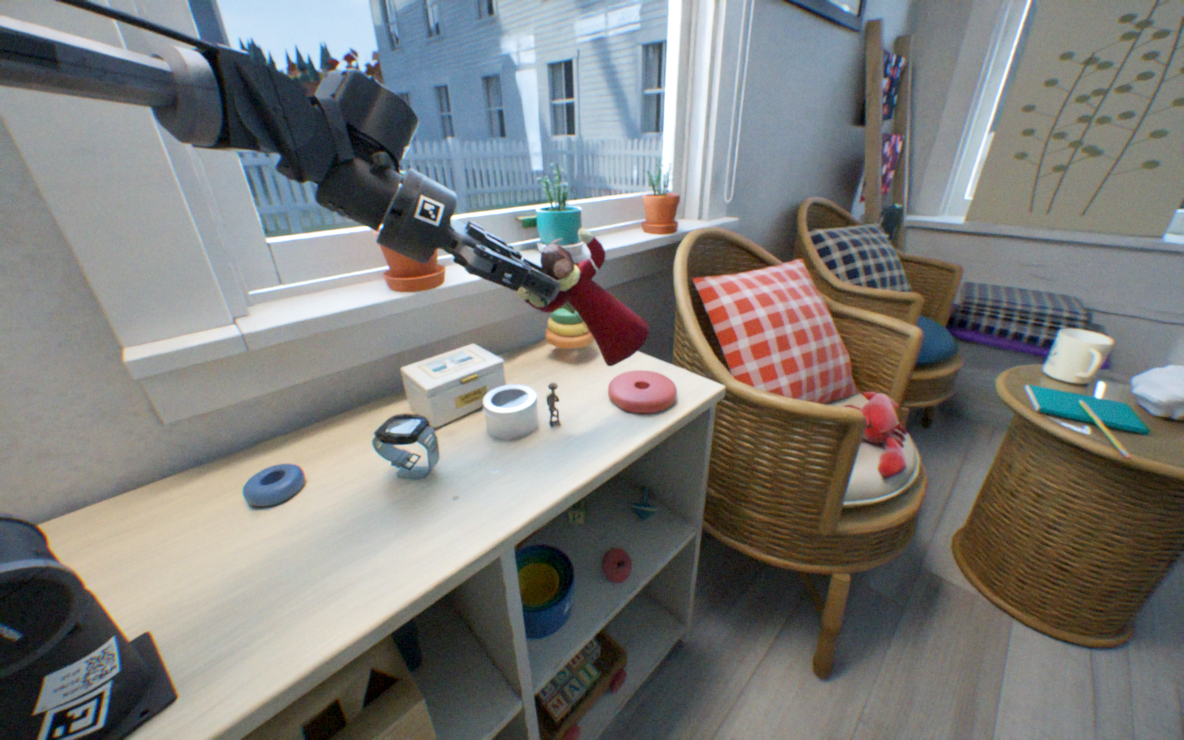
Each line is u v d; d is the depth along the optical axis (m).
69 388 0.453
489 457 0.541
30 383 0.433
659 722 0.825
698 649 0.943
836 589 0.813
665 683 0.884
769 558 0.840
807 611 1.016
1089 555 0.873
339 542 0.428
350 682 0.488
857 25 1.434
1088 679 0.883
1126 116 1.530
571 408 0.640
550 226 0.775
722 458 0.830
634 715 0.836
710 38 0.987
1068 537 0.886
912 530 0.893
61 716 0.265
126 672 0.296
